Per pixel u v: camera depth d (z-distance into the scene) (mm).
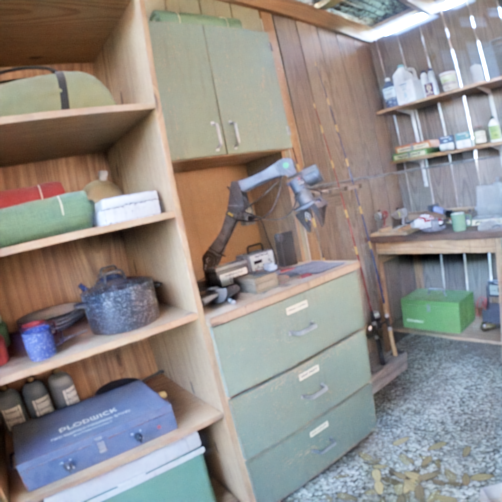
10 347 1121
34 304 1389
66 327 1257
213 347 1219
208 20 1595
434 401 1895
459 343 2485
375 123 2703
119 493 1059
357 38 2610
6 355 962
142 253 1475
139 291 1130
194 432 1239
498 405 1684
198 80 1459
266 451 1306
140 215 1149
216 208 1902
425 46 2383
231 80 1551
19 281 1358
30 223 993
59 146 1275
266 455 1300
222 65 1526
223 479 1419
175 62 1400
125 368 1600
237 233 1969
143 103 1106
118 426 1052
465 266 2562
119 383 1547
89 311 1107
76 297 1493
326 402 1483
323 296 1482
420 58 2440
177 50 1405
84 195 1103
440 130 2476
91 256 1539
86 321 1330
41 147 1215
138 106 1096
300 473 1395
